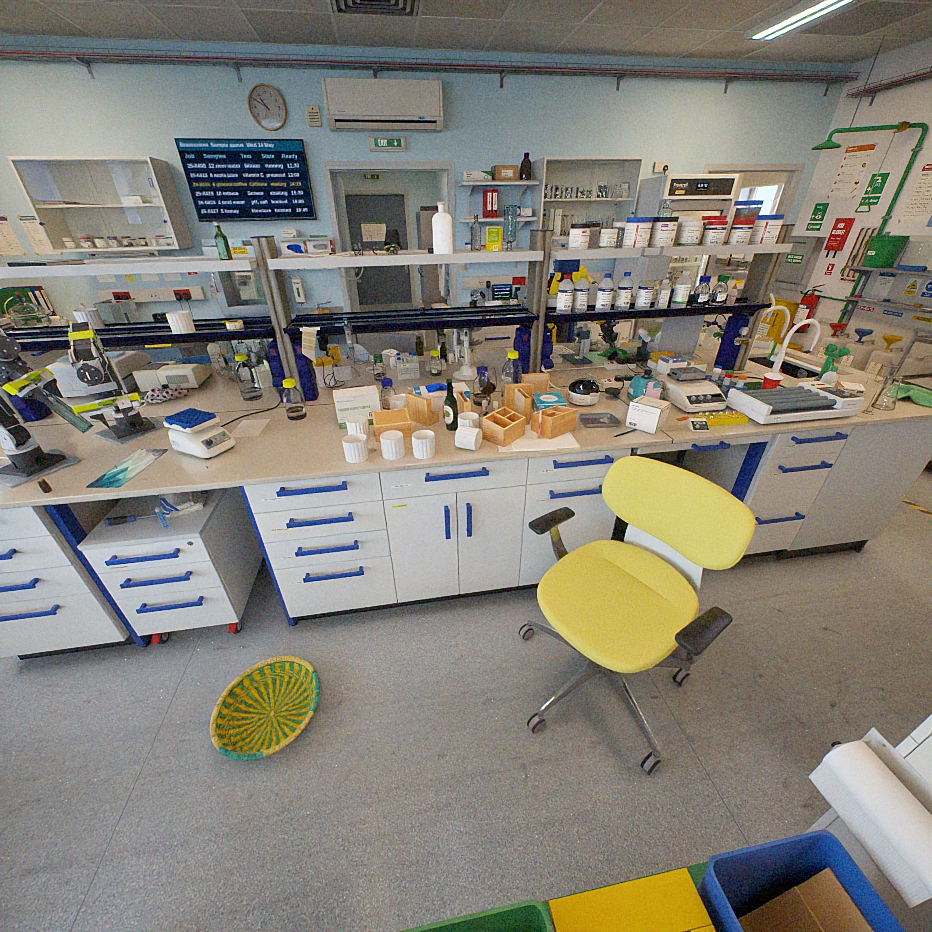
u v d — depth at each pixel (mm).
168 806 1395
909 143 3616
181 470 1536
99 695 1728
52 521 1514
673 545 1444
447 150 3824
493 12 2853
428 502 1700
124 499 1819
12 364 1299
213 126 3484
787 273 4730
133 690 1745
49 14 2764
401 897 1198
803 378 2277
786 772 1450
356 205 7047
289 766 1492
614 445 1655
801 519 2140
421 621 2020
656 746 1423
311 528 1673
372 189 6908
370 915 1168
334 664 1832
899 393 2053
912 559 2325
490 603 2108
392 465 1542
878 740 943
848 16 3002
